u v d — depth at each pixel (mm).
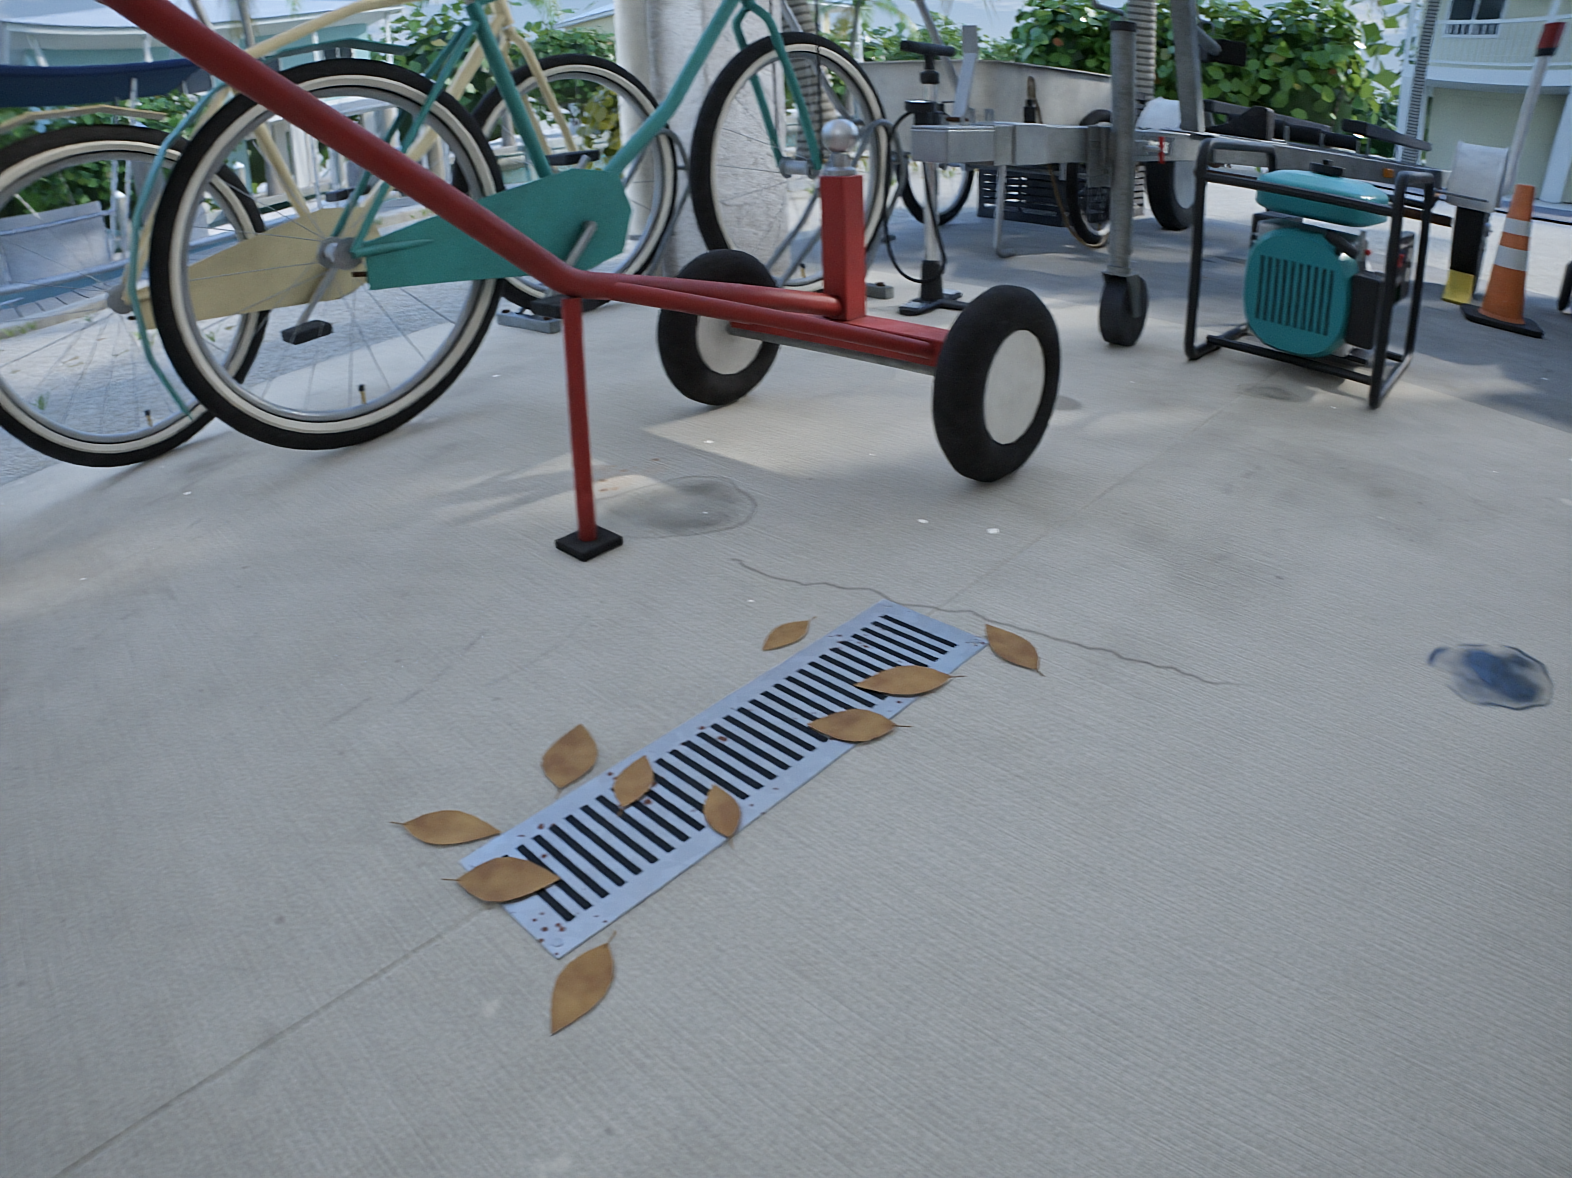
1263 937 558
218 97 1365
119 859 631
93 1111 437
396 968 564
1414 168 2366
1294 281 1550
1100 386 1585
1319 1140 421
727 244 1921
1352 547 1038
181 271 1130
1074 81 2704
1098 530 1089
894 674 843
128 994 515
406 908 610
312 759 756
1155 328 1976
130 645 934
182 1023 501
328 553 1118
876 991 551
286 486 1341
